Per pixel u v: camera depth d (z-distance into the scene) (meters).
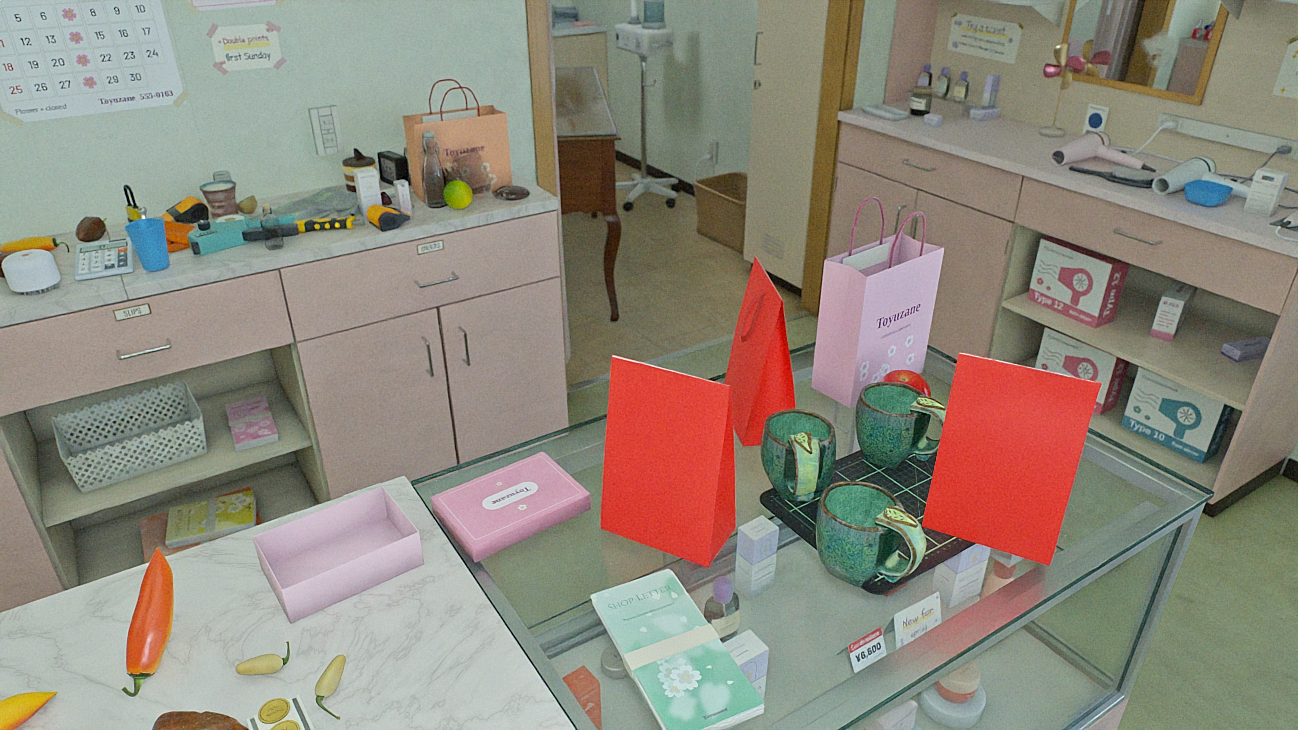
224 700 0.889
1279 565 2.372
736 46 4.354
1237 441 2.367
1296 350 2.322
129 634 0.911
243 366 2.431
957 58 3.283
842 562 0.987
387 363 2.210
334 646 0.950
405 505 1.158
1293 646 2.128
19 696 0.861
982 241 2.887
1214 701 1.990
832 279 1.312
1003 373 1.011
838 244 3.466
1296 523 2.522
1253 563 2.379
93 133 2.027
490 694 0.894
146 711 0.878
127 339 1.855
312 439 2.206
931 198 3.017
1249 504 2.597
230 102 2.154
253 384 2.463
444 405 2.354
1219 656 2.102
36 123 1.961
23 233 2.034
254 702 0.887
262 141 2.230
